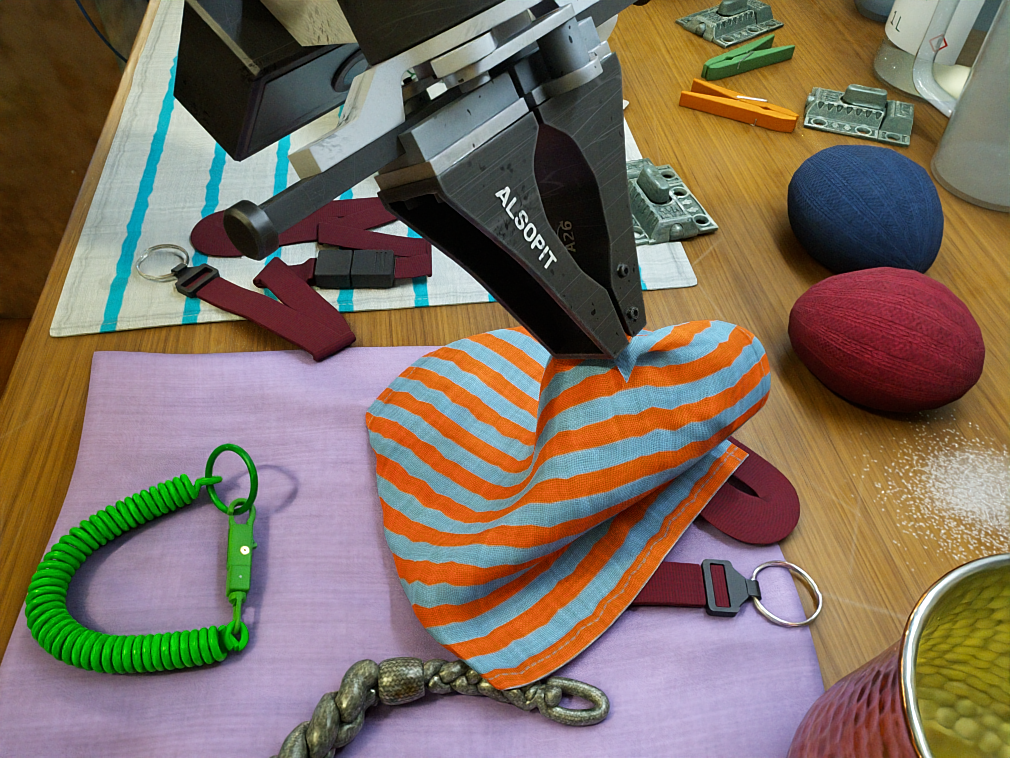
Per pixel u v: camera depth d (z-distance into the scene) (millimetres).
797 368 366
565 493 253
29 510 308
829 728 212
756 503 307
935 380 318
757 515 304
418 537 287
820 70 559
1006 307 397
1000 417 349
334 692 251
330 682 264
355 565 294
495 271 240
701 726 258
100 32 1217
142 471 317
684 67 559
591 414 255
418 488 304
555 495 253
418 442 318
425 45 194
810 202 392
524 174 216
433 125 197
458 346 350
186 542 296
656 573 286
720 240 429
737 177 469
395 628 278
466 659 256
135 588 284
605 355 246
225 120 256
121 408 339
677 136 498
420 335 376
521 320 249
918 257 376
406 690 250
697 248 424
